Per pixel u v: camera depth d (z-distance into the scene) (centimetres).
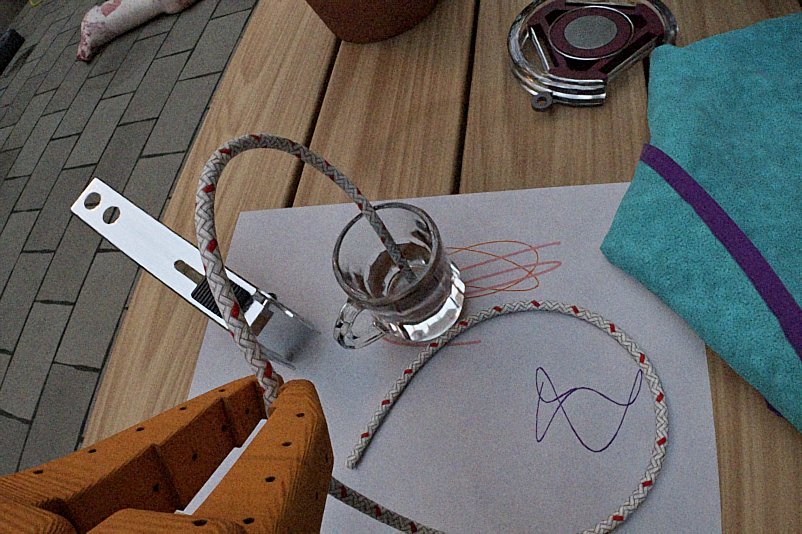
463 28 28.7
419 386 19.5
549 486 16.4
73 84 225.0
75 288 151.2
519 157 23.1
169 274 19.2
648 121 20.1
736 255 14.9
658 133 18.8
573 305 18.6
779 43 20.5
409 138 25.9
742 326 14.5
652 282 17.1
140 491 7.9
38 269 163.4
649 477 15.1
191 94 180.0
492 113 24.9
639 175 18.4
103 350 134.4
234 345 23.2
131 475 7.7
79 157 188.3
